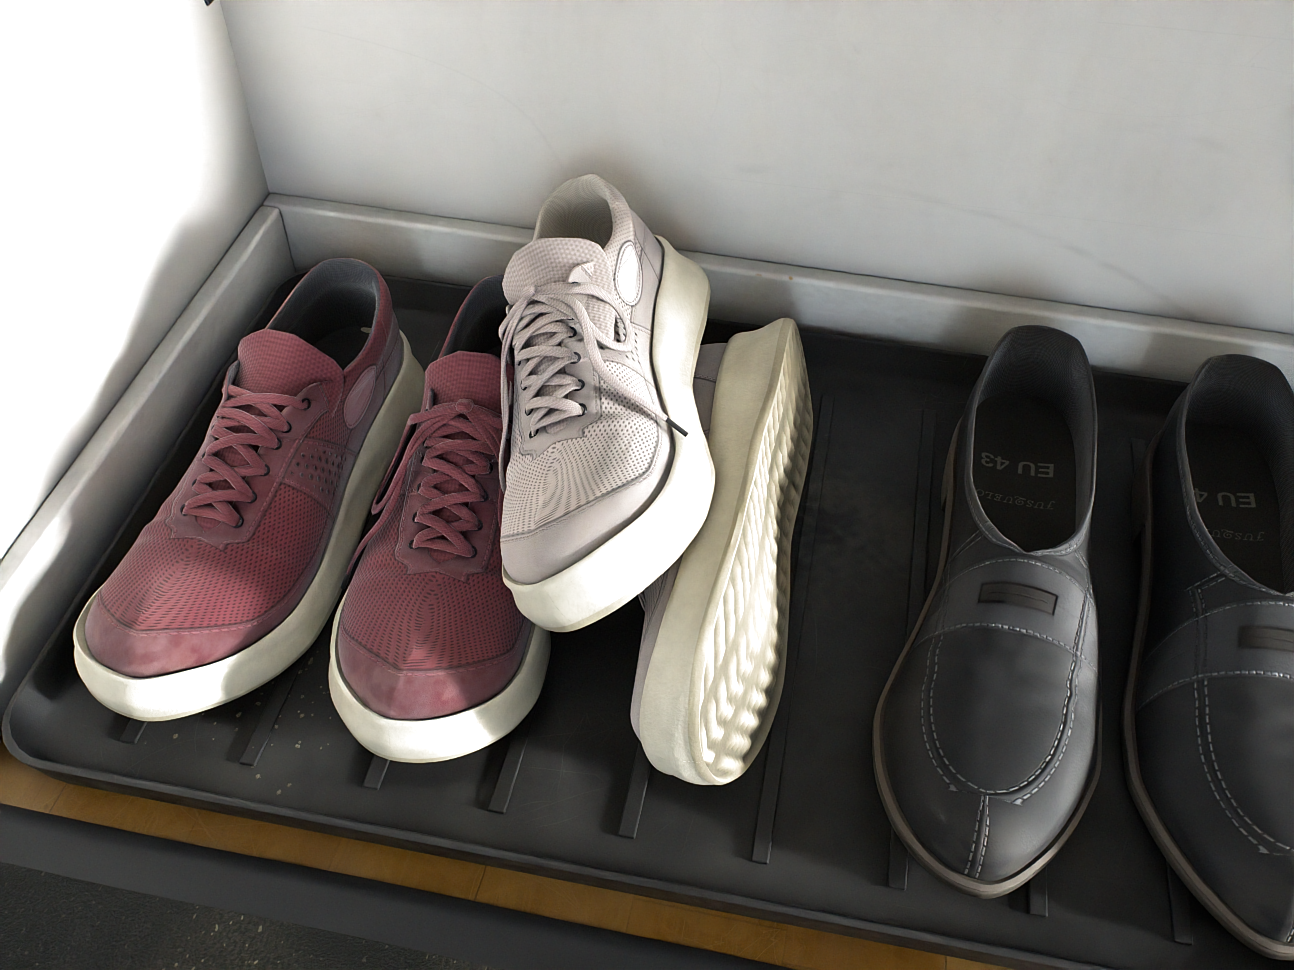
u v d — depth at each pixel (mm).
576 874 516
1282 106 606
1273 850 504
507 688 559
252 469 596
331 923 520
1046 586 556
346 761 573
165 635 558
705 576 520
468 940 515
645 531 507
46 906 524
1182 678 555
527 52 673
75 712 590
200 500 593
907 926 522
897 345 734
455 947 513
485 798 561
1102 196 662
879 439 715
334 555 626
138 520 645
